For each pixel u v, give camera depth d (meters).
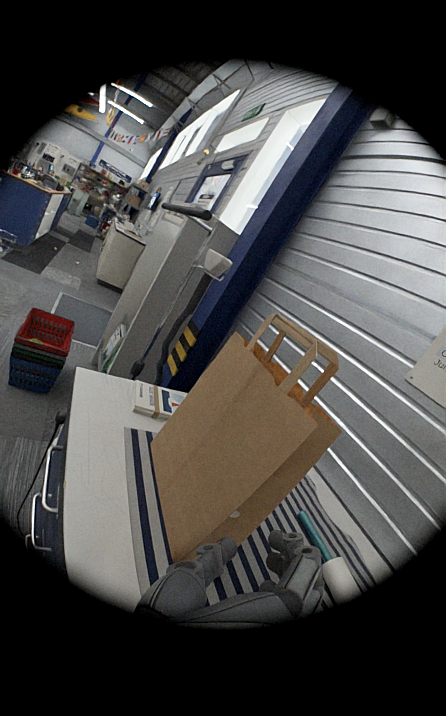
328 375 0.307
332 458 0.724
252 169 1.823
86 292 3.256
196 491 0.329
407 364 0.645
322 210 1.080
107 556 0.269
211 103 4.180
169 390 0.650
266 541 0.418
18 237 3.003
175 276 1.337
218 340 1.382
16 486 0.951
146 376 1.586
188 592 0.098
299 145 1.103
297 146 1.114
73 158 8.850
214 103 3.942
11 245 3.017
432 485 0.506
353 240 0.904
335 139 1.105
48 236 4.462
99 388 0.533
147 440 0.481
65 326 1.733
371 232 0.851
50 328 1.692
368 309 0.797
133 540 0.304
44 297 2.499
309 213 1.141
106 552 0.273
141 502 0.361
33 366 1.370
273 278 1.200
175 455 0.400
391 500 0.565
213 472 0.321
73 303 2.766
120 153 9.597
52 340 1.722
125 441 0.448
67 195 4.562
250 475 0.277
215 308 1.334
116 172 9.915
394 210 0.801
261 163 1.823
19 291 2.298
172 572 0.114
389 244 0.784
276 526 0.462
